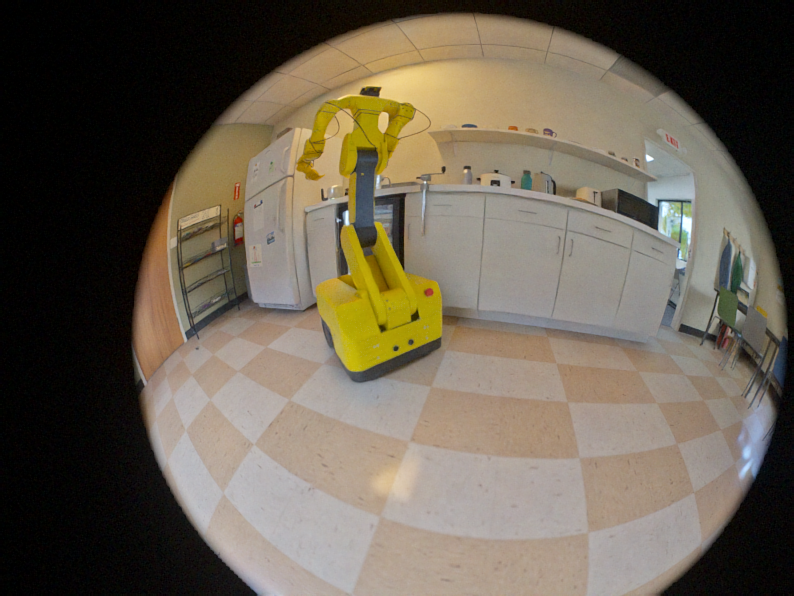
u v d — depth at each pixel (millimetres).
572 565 287
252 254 1305
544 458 657
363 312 829
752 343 549
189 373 659
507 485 574
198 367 752
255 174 894
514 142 1281
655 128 686
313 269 1514
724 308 1031
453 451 690
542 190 1245
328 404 810
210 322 1389
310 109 1056
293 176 1011
